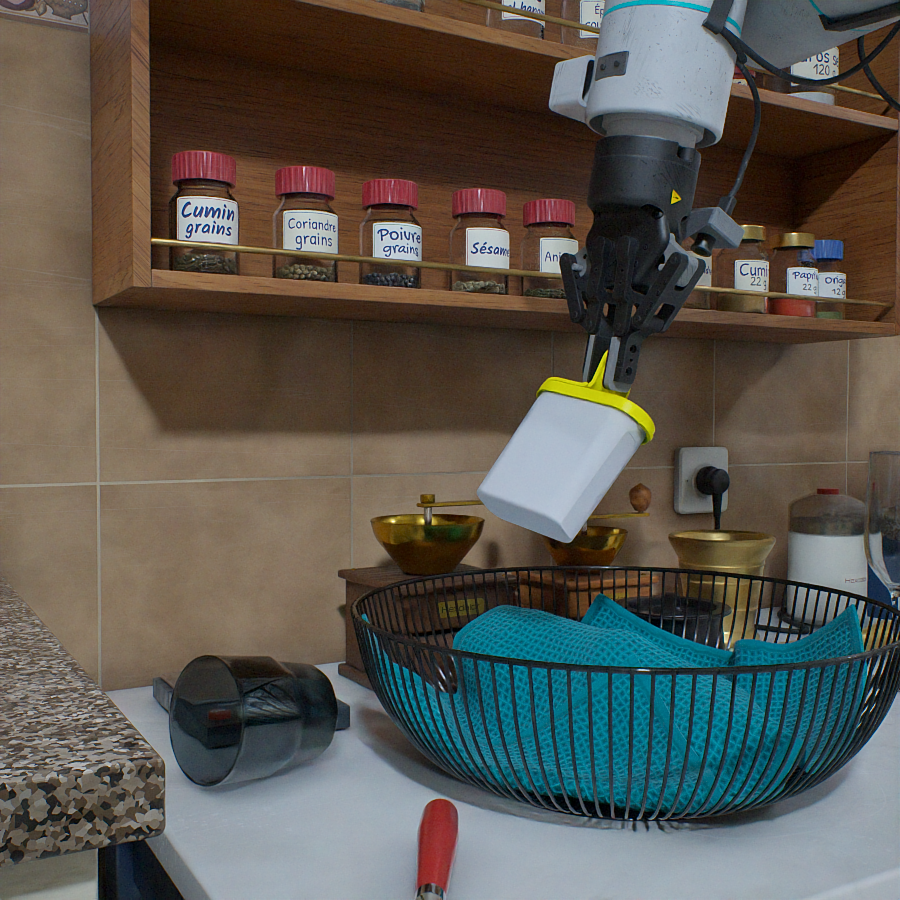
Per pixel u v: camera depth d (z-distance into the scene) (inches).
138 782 14.73
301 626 40.33
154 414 37.25
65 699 18.03
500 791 24.86
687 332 46.51
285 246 34.42
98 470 36.34
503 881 21.51
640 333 28.36
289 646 40.11
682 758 25.73
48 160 35.22
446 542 36.06
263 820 24.75
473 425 43.99
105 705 17.66
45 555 35.54
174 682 34.00
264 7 33.35
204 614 38.39
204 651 38.43
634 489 42.91
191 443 37.96
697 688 27.35
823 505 55.04
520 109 44.34
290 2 32.94
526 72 39.56
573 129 45.77
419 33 35.57
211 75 37.62
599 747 27.46
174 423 37.62
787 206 52.59
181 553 37.89
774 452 53.08
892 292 47.93
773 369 52.87
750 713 21.72
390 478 42.09
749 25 29.11
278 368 39.55
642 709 27.46
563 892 21.01
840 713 22.77
